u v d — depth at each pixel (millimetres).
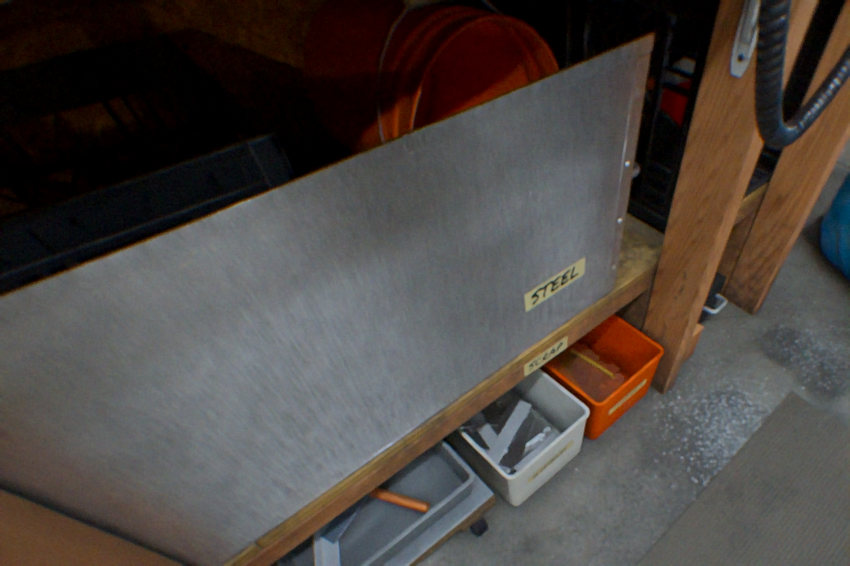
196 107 676
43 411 310
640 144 789
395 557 679
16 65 641
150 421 362
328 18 754
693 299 787
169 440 382
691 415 984
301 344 414
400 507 718
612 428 967
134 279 299
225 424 410
